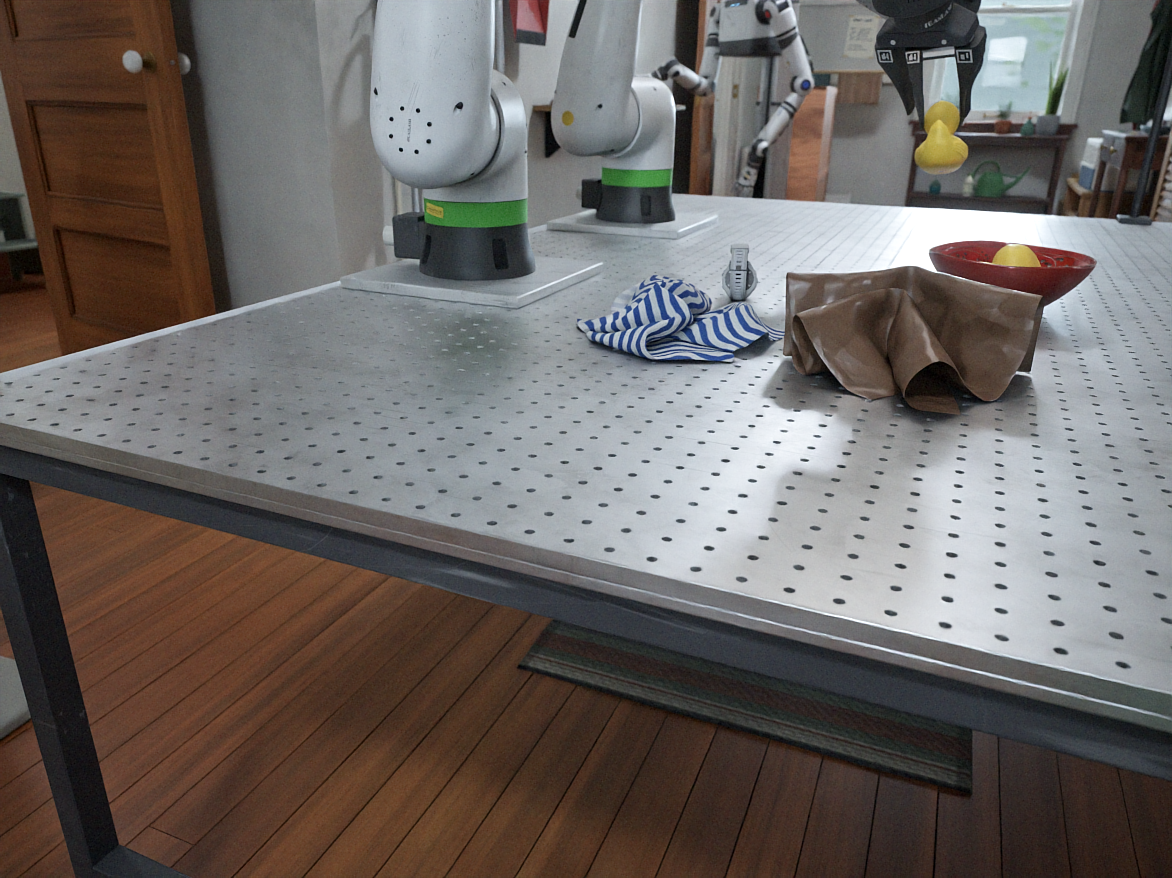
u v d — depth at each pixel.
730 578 0.454
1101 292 1.154
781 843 1.169
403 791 1.247
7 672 1.439
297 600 1.710
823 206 2.033
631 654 1.552
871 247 1.478
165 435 0.630
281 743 1.334
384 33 0.853
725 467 0.590
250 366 0.791
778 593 0.441
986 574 0.462
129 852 0.877
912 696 0.433
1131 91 5.239
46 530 1.965
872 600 0.436
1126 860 1.151
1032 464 0.603
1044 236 1.629
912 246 1.495
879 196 6.711
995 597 0.440
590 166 3.936
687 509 0.529
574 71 1.382
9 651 1.543
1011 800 1.247
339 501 0.534
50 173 2.639
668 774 1.285
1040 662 0.390
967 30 0.957
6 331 3.559
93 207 2.544
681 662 1.532
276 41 2.263
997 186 6.159
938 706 0.429
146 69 2.209
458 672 1.505
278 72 2.293
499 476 0.571
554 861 1.137
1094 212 4.860
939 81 6.385
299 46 2.242
